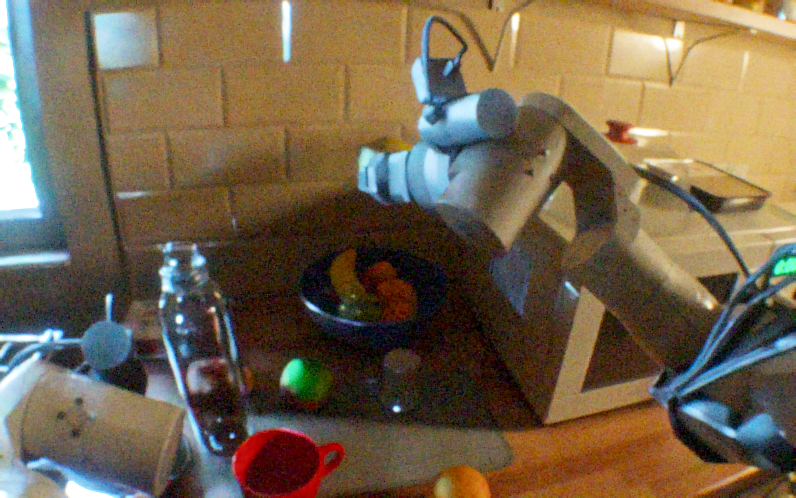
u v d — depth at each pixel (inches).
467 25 31.54
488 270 31.58
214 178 31.82
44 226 31.63
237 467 19.58
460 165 14.46
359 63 31.10
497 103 12.74
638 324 14.18
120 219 31.31
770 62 38.74
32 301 32.09
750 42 37.67
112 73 27.34
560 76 34.75
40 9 24.58
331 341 31.94
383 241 36.91
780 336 12.68
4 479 7.72
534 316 25.77
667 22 35.05
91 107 27.99
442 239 38.06
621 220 13.56
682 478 21.96
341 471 22.38
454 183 13.76
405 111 33.12
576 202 15.91
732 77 38.38
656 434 24.90
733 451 12.15
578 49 34.06
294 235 35.05
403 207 36.13
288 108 31.14
